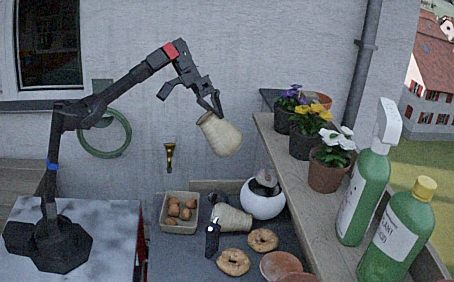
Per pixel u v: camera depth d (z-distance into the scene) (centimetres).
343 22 161.4
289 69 172.4
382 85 183.3
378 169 47.8
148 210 211.0
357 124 195.5
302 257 93.4
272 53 166.8
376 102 188.9
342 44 167.8
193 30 156.1
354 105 176.0
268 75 172.9
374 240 45.2
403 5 157.9
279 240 99.1
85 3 141.2
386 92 186.1
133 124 178.3
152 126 180.4
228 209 97.4
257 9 154.0
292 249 96.1
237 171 202.8
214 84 172.1
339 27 162.7
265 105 173.0
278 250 95.4
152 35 154.7
